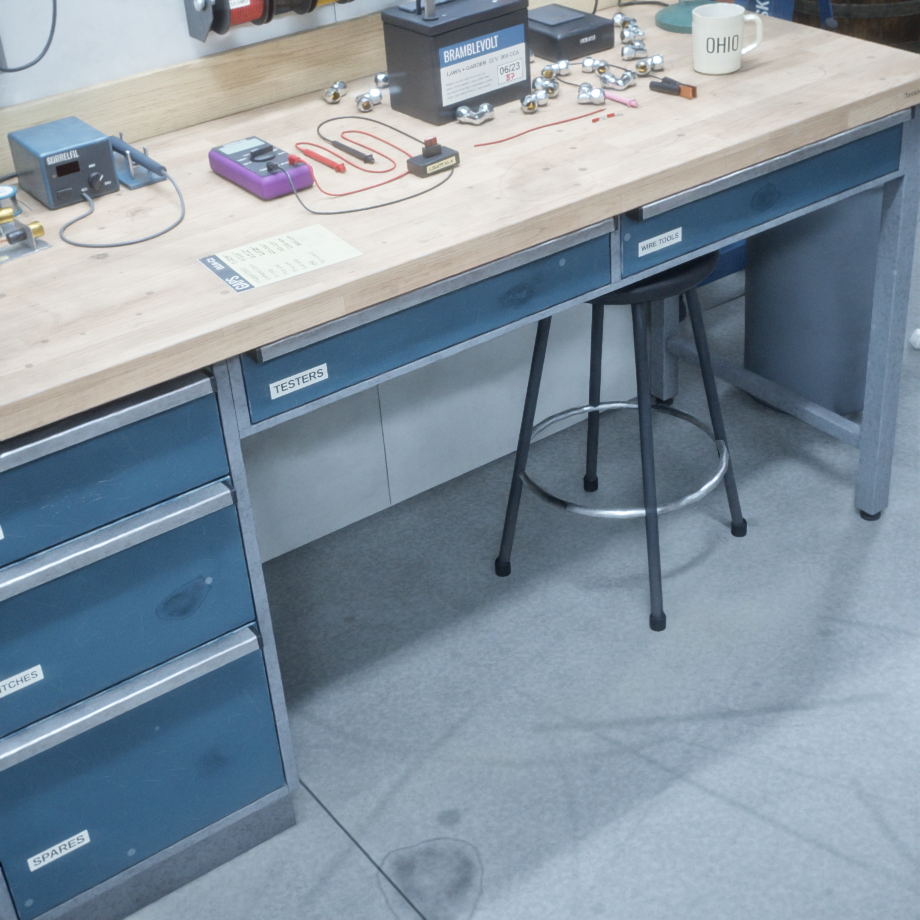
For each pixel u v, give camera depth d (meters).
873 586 2.712
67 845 2.015
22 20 2.196
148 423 1.817
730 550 2.835
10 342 1.783
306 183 2.126
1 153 2.238
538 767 2.378
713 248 2.288
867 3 4.809
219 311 1.815
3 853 1.957
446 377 2.975
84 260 1.975
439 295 1.968
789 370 3.180
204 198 2.133
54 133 2.159
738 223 2.298
